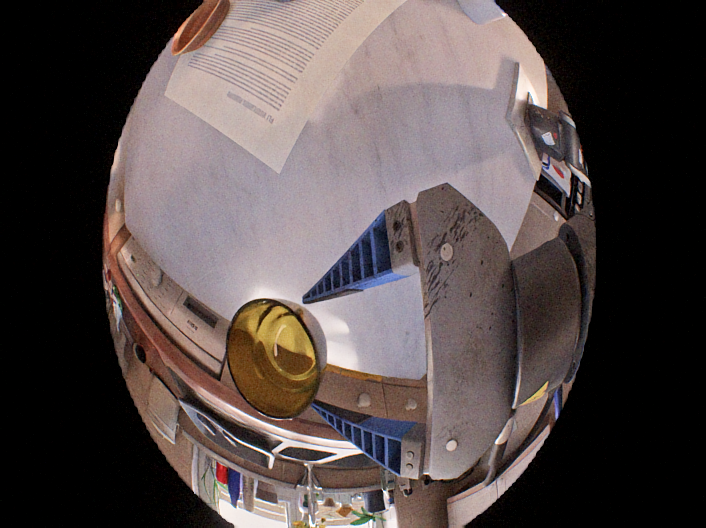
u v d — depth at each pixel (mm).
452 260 70
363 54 164
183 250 245
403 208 92
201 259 256
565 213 336
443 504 485
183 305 370
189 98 144
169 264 253
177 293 373
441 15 121
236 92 165
